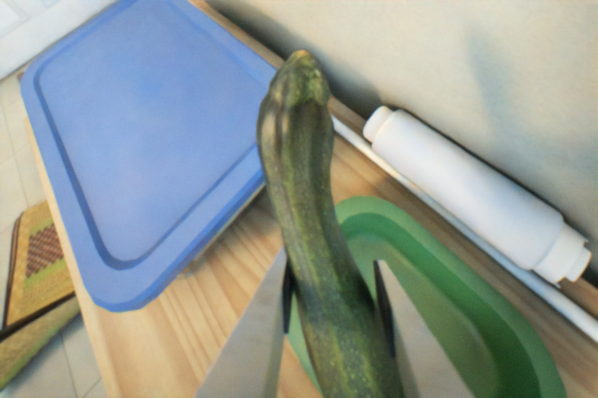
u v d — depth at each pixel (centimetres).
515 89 28.2
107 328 38.9
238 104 37.1
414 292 34.3
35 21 179.8
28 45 183.2
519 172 34.1
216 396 8.9
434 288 34.0
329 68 53.2
